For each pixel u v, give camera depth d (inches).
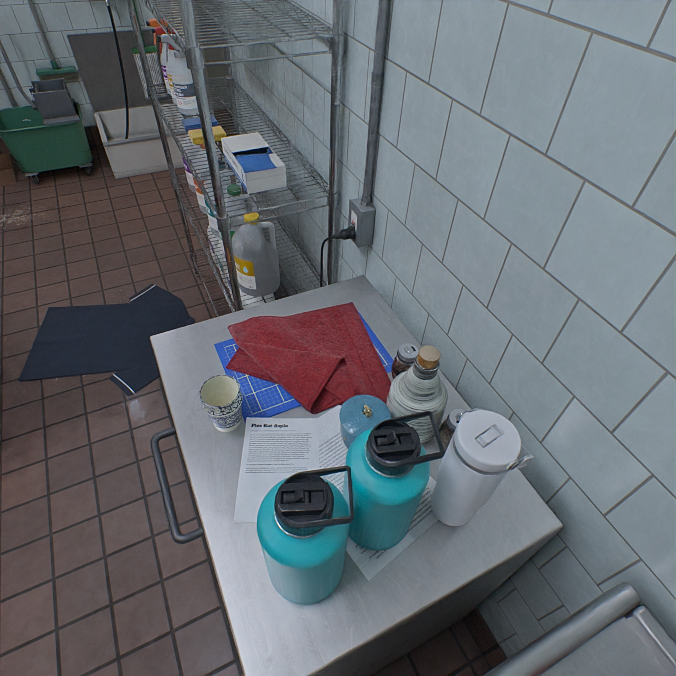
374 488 23.95
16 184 124.14
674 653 26.63
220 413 32.78
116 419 75.57
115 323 90.05
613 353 25.92
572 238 26.07
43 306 92.78
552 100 24.56
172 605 57.60
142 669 53.04
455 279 37.58
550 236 27.44
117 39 118.85
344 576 28.63
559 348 29.51
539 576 39.64
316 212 61.97
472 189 32.42
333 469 22.01
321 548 21.79
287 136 63.22
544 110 25.19
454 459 25.51
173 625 56.14
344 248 56.92
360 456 24.96
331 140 47.56
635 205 22.21
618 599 28.47
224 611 57.39
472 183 32.23
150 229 112.54
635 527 28.31
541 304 29.77
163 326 90.00
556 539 35.89
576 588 35.47
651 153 20.82
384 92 38.67
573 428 30.55
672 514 25.61
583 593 34.88
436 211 37.10
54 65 121.85
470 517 30.09
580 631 27.19
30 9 114.31
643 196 21.74
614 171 22.65
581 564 34.06
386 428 24.64
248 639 26.15
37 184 124.59
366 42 38.84
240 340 40.68
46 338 86.62
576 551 34.13
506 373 35.25
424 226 39.34
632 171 21.85
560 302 28.28
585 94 22.80
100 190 123.87
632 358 24.91
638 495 27.35
